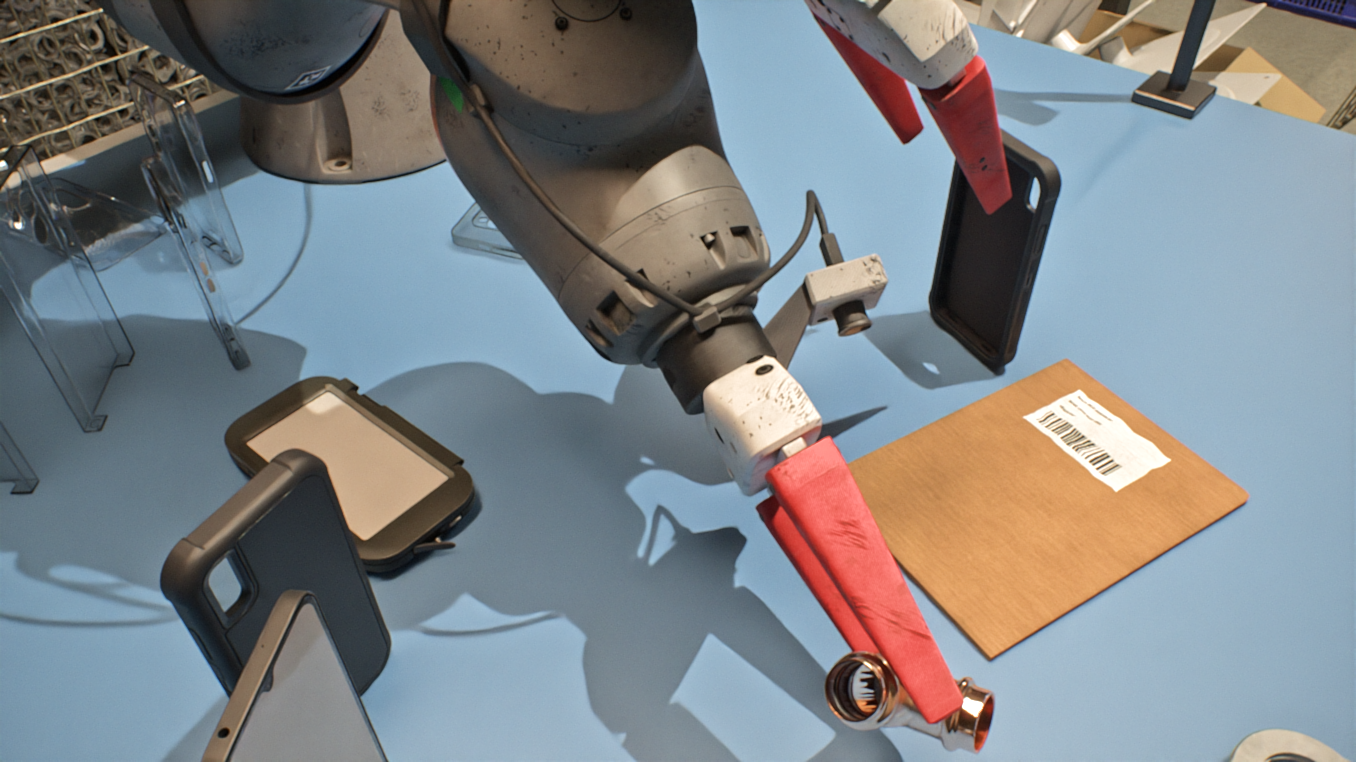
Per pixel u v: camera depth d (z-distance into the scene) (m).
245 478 0.629
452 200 0.862
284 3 0.445
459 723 0.504
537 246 0.462
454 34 0.410
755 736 0.496
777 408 0.402
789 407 0.401
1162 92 0.962
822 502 0.391
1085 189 0.859
